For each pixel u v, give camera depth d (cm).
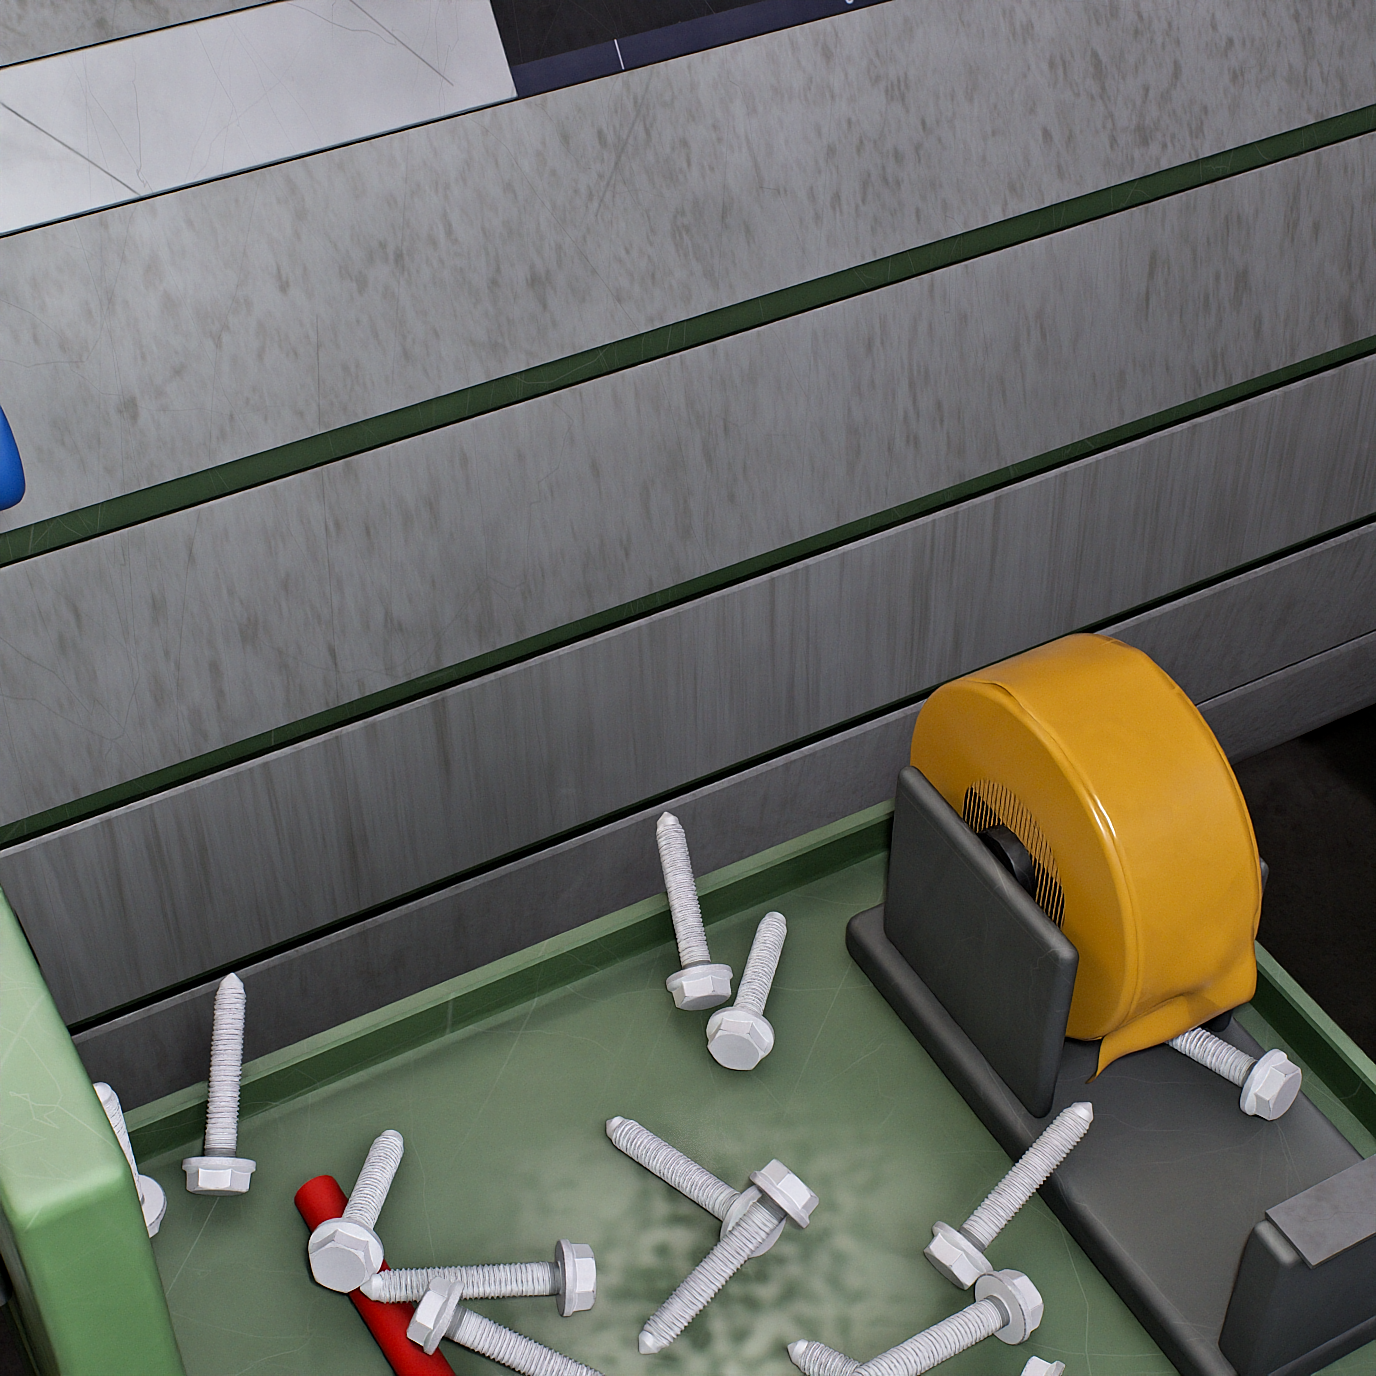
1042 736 52.2
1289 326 100.6
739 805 100.7
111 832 83.7
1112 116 92.6
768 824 103.2
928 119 89.1
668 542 89.8
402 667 86.4
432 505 84.3
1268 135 96.1
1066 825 52.5
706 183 85.6
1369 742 211.0
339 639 84.7
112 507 79.5
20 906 83.6
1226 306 98.5
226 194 78.2
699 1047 60.0
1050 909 54.5
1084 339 95.6
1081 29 91.2
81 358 77.2
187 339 78.6
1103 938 52.7
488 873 95.3
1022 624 102.4
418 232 81.3
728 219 86.3
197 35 77.3
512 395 85.0
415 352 82.1
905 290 90.4
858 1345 53.8
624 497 88.1
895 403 92.3
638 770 95.5
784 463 90.9
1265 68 95.3
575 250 84.0
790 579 93.5
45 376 76.8
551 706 91.0
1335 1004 189.1
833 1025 60.5
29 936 84.6
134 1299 28.7
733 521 90.9
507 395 84.9
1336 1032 58.7
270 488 81.0
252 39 78.1
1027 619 102.4
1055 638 105.6
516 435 84.8
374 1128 58.1
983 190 90.8
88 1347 28.8
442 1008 59.5
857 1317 54.3
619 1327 54.1
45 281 76.2
